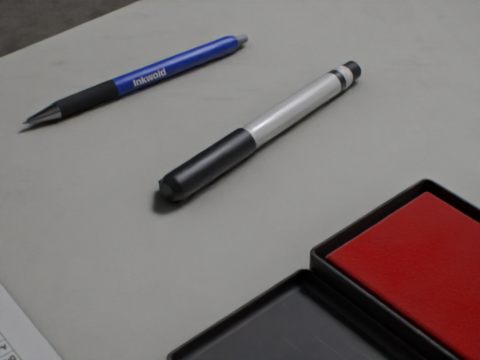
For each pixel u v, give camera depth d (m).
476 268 0.363
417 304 0.349
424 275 0.361
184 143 0.454
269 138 0.448
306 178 0.431
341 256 0.370
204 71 0.505
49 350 0.352
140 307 0.370
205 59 0.507
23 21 2.382
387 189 0.424
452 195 0.396
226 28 0.541
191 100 0.483
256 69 0.506
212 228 0.405
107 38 0.535
